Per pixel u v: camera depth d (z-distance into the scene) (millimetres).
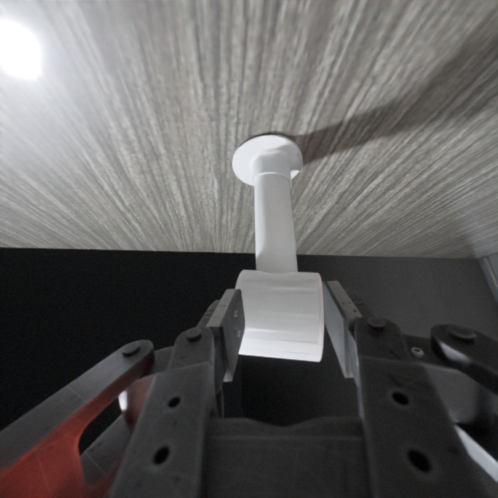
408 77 154
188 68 144
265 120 179
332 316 92
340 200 288
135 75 147
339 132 192
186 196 270
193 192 263
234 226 346
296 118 178
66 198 267
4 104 165
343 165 229
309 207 302
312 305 141
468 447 56
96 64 141
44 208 285
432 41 137
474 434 56
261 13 121
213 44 133
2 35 131
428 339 66
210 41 131
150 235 365
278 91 158
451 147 212
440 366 56
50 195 261
